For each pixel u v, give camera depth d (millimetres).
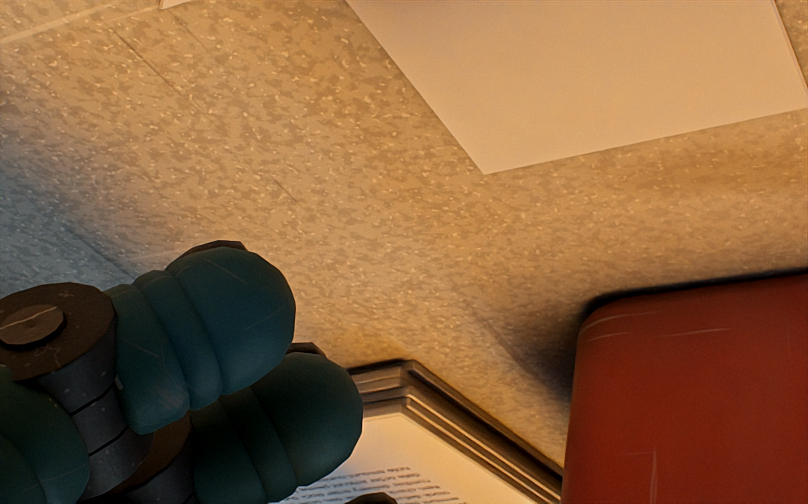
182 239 299
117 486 115
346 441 125
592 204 267
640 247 281
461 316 320
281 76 239
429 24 219
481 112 240
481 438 366
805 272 283
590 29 215
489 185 265
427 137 251
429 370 352
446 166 260
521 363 342
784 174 250
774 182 253
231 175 272
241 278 109
